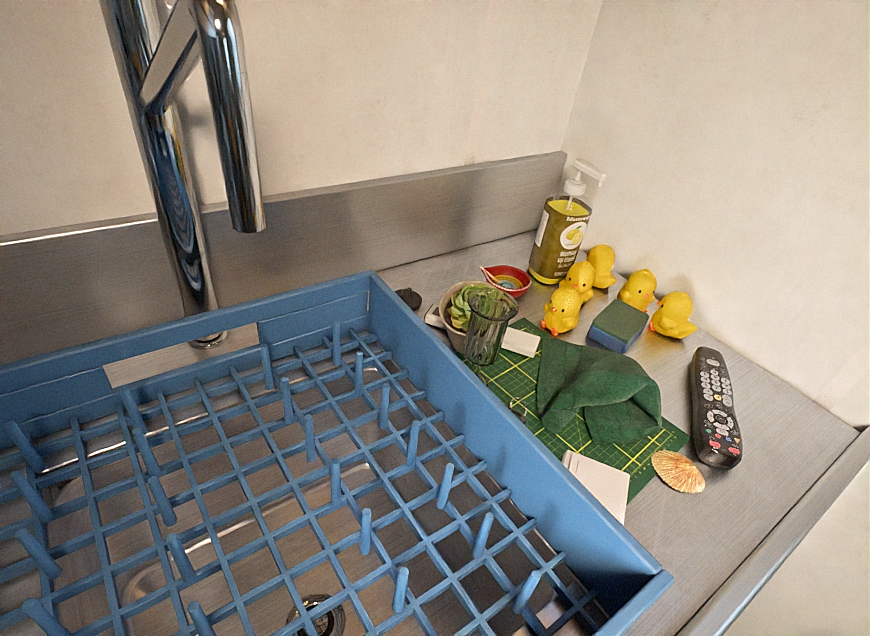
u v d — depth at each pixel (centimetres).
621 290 86.8
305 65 61.5
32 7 44.8
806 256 70.2
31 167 51.5
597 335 77.5
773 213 72.0
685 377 74.5
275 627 64.7
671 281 88.3
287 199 67.5
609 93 87.2
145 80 40.1
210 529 46.0
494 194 91.3
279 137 64.8
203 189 63.0
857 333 68.0
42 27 46.0
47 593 40.3
